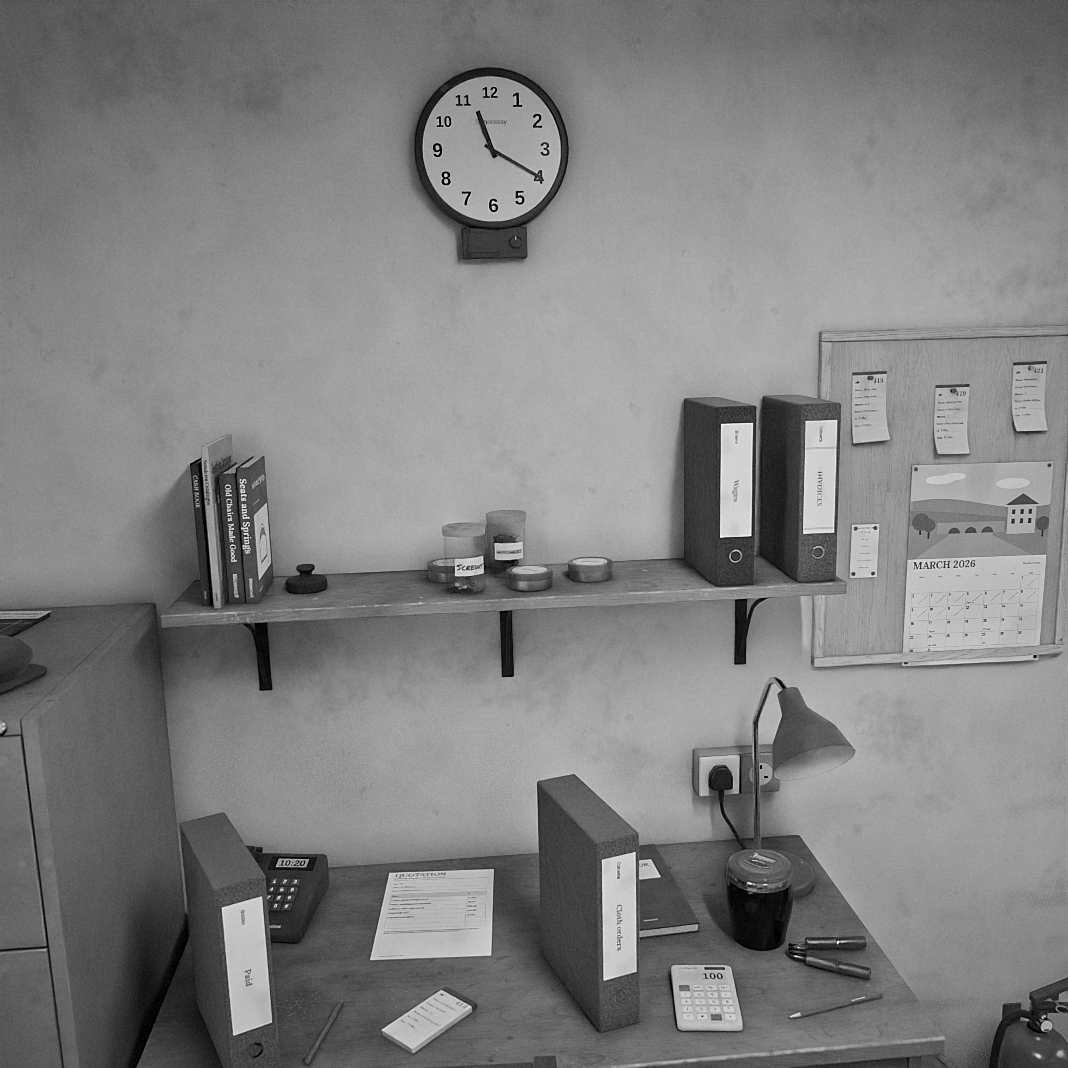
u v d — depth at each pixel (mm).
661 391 2055
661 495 2094
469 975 1783
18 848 1459
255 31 1866
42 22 1832
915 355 2075
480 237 1937
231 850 1569
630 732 2181
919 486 2123
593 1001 1638
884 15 1963
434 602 1825
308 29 1874
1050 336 2094
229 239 1927
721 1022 1628
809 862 2125
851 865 2287
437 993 1722
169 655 2060
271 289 1951
